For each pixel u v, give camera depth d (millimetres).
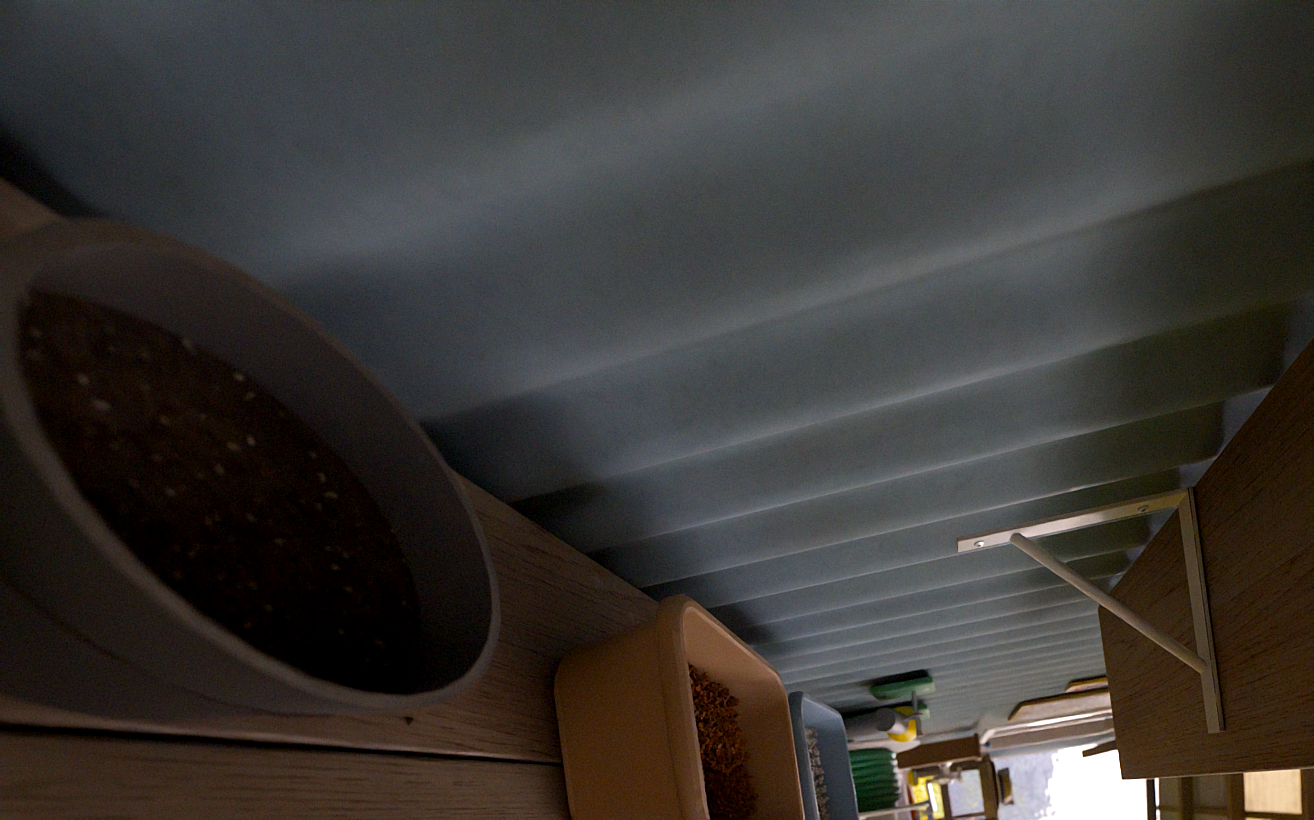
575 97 142
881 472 323
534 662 284
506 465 279
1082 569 541
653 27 133
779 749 432
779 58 140
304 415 141
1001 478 363
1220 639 364
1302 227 218
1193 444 349
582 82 140
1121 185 183
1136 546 489
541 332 208
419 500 158
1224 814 2985
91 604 94
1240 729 356
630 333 210
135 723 140
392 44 134
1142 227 215
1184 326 251
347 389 137
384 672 153
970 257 205
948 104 167
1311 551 269
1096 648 903
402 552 164
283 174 150
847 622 582
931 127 171
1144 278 229
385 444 148
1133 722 552
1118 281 229
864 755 1078
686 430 269
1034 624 687
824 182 179
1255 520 309
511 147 150
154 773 142
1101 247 220
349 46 134
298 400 138
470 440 269
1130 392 294
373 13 130
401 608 162
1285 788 2478
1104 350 275
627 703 274
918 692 901
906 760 1777
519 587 281
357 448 149
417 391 223
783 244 191
